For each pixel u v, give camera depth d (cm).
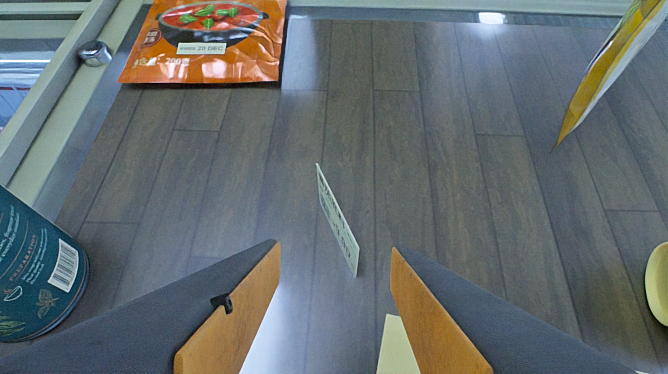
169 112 29.6
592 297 21.6
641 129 28.5
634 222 24.2
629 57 20.7
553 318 21.0
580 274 22.3
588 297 21.6
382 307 21.4
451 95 30.5
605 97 30.3
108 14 36.5
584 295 21.7
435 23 35.7
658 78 31.6
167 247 23.4
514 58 32.9
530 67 32.3
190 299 6.3
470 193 25.5
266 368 19.7
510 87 31.0
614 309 21.2
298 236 23.8
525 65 32.4
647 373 19.4
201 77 30.6
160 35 32.0
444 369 6.2
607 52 21.3
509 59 32.9
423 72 31.9
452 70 32.1
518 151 27.4
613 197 25.2
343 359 19.9
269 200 25.2
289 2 37.6
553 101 30.1
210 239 23.7
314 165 26.8
